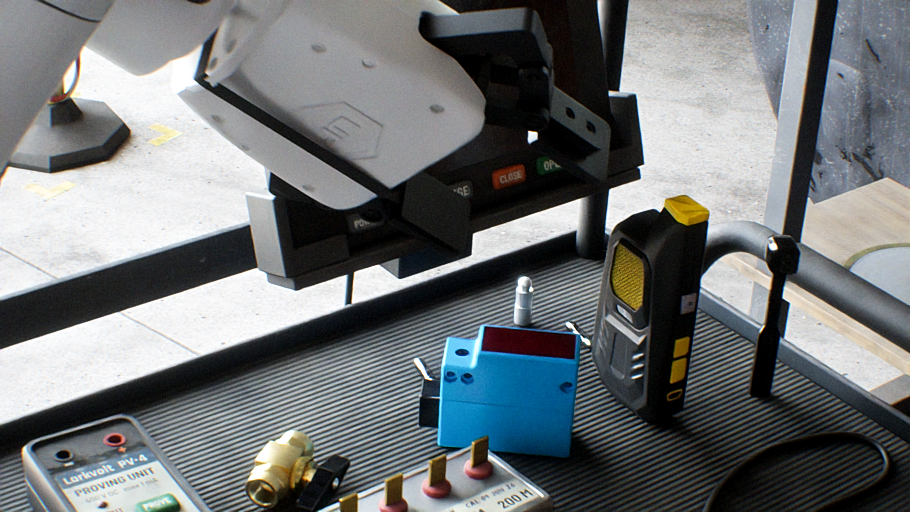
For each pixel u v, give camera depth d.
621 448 1.133
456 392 1.101
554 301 1.288
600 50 1.150
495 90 1.103
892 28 2.510
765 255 1.147
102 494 0.993
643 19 4.039
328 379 1.184
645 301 1.110
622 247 1.119
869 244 2.371
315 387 1.175
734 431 1.156
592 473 1.108
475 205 1.107
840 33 2.609
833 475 1.118
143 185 3.206
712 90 3.711
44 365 2.677
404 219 0.775
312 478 1.054
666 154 3.431
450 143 0.704
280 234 1.013
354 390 1.175
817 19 2.092
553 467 1.112
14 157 3.234
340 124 0.703
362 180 0.729
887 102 2.595
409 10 0.685
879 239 2.385
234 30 0.673
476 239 3.095
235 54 0.662
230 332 2.791
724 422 1.164
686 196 1.095
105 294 1.079
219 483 1.077
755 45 2.791
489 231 3.123
